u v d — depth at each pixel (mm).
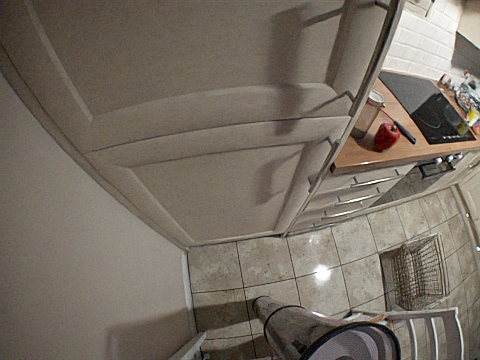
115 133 358
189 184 582
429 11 320
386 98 747
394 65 870
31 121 254
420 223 1339
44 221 276
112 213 556
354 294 1137
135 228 698
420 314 495
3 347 83
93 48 208
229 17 219
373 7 191
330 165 595
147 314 595
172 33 226
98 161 416
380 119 675
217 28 232
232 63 287
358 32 235
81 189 419
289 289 1198
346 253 1289
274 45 265
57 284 263
